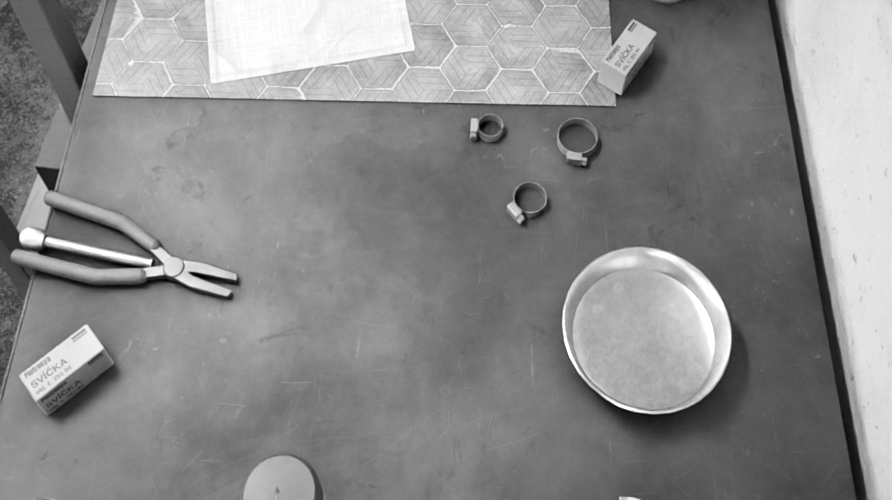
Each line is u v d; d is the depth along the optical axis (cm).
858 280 87.1
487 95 101.5
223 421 84.2
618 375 85.0
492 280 91.1
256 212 94.6
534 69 103.2
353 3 107.5
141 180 96.4
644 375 85.0
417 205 95.1
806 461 82.7
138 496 81.0
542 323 88.9
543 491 81.4
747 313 89.5
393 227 93.8
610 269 89.2
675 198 95.6
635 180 96.6
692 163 97.6
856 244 87.7
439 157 97.8
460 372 86.5
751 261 92.1
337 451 83.0
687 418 84.5
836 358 92.0
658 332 87.0
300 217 94.3
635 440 83.5
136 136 99.0
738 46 105.1
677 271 88.7
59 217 94.2
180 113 100.4
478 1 107.9
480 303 89.9
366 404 85.0
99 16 182.3
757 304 89.9
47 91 215.1
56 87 127.1
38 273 91.2
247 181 96.3
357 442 83.4
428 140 98.9
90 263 91.8
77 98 128.3
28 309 89.4
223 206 94.9
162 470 82.1
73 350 84.1
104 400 85.1
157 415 84.5
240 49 104.2
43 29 118.2
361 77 102.6
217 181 96.3
